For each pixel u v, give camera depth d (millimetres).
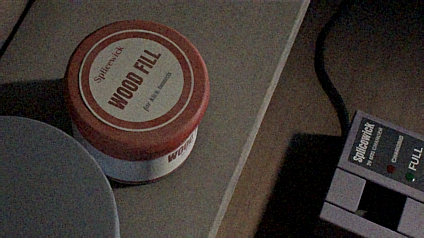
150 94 629
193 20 735
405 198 1077
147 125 617
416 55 1248
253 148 1188
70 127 690
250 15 734
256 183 1162
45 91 708
